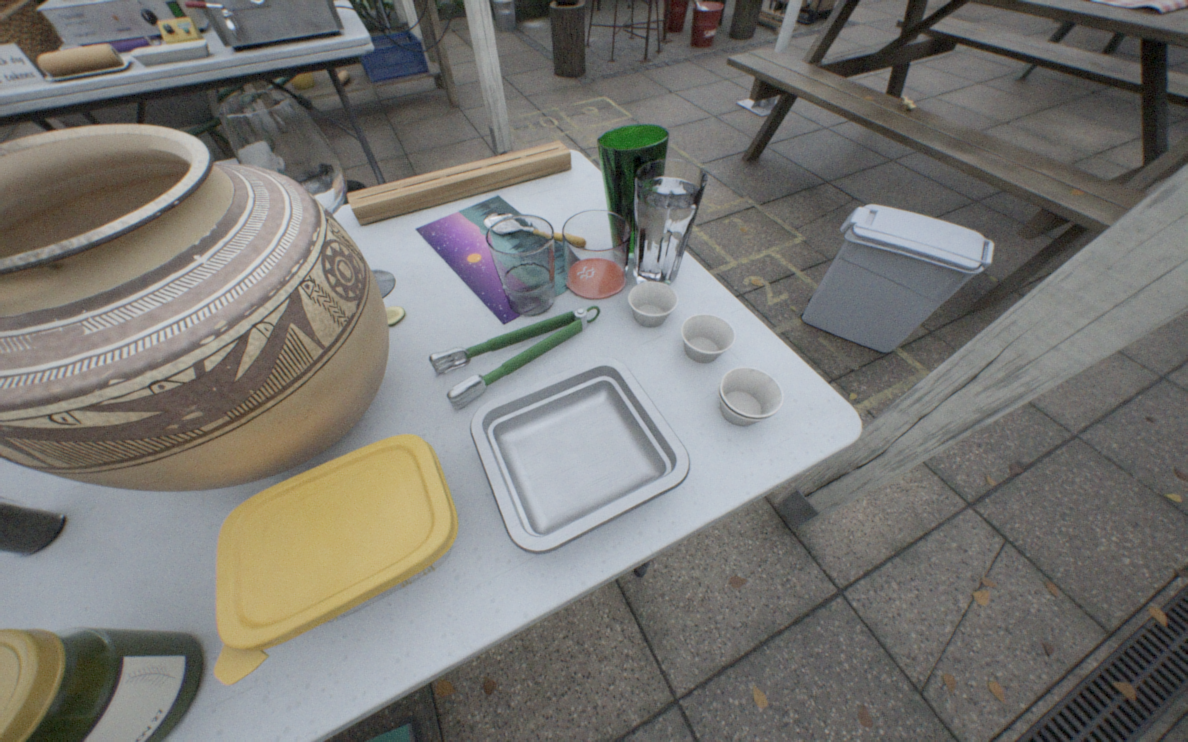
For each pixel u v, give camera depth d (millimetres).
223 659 248
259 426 268
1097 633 905
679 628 933
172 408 229
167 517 368
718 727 829
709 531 1060
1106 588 957
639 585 989
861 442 728
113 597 330
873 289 1249
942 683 861
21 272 196
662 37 3591
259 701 287
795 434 400
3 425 206
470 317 511
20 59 1058
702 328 469
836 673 876
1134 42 3166
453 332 496
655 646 914
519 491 362
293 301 259
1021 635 907
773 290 1601
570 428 410
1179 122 2349
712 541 1045
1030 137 2292
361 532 284
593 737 825
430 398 438
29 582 338
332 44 1250
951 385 551
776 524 1066
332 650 304
